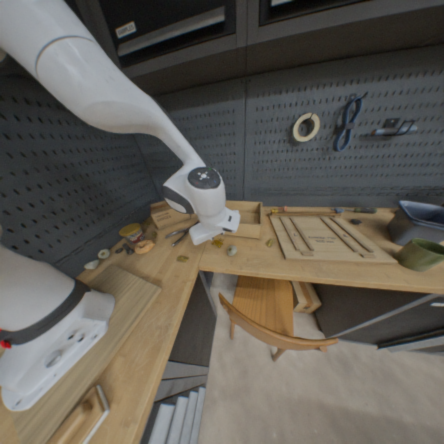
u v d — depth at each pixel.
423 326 0.483
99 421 0.189
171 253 0.538
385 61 0.391
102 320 0.301
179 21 0.319
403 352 0.736
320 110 0.501
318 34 0.302
